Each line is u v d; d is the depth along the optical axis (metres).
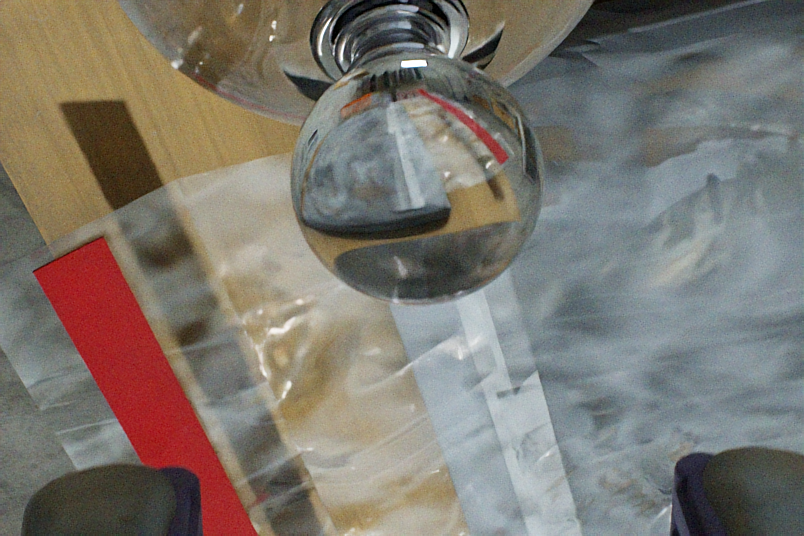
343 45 0.272
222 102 0.390
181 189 0.407
